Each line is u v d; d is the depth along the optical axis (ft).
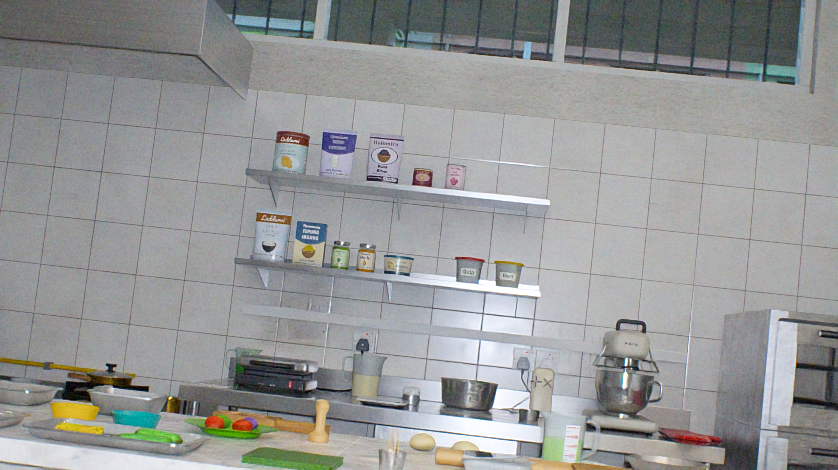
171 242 14.862
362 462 7.068
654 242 14.439
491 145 14.702
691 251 14.397
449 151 14.732
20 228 15.019
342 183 13.886
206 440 6.773
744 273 14.325
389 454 6.306
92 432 6.506
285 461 6.384
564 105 14.689
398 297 14.591
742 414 12.633
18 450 6.264
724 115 14.537
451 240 14.617
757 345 12.272
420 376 14.473
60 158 15.076
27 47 15.260
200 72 15.061
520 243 14.553
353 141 14.339
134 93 15.095
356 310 14.611
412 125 14.798
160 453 6.370
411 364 14.496
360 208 14.737
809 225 14.328
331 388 14.456
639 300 14.381
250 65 14.961
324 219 14.755
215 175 14.910
